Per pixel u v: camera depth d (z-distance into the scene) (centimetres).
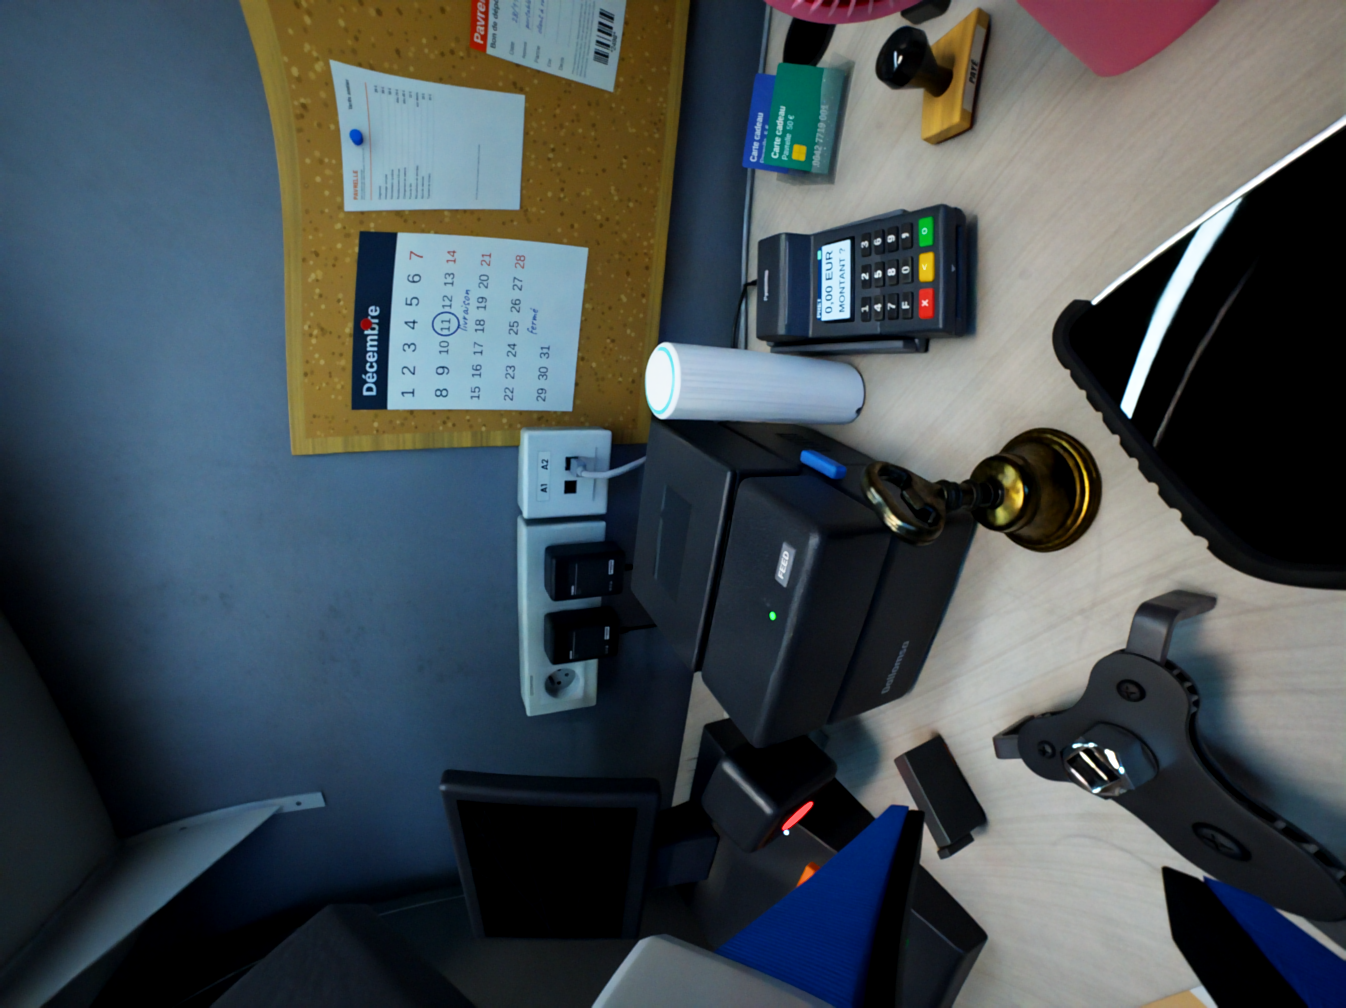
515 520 53.1
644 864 43.7
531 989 49.6
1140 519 21.3
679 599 37.4
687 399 32.8
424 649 53.5
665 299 51.6
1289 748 18.3
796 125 36.7
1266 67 18.6
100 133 30.7
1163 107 20.3
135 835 46.0
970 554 30.9
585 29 38.0
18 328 32.0
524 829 40.4
